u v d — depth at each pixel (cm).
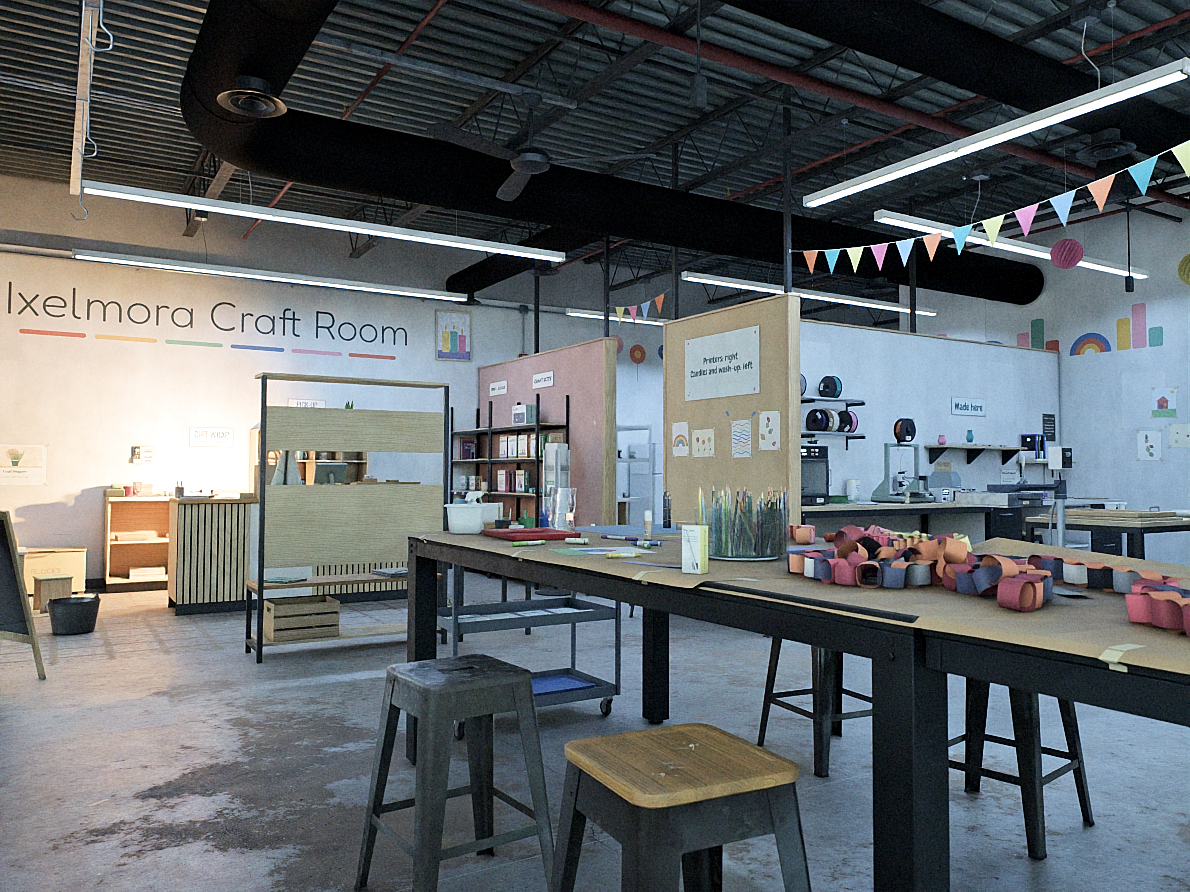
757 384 656.3
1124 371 872.2
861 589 182.4
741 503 250.3
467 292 987.9
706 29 570.9
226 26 383.9
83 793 315.4
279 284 966.7
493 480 1043.5
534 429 952.5
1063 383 924.5
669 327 752.6
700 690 468.1
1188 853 268.2
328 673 505.0
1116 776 336.5
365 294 1016.0
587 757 153.4
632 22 449.5
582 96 548.2
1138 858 264.6
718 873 173.8
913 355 809.7
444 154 593.4
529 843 274.0
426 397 1050.5
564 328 1151.7
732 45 586.5
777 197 909.3
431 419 592.9
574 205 647.5
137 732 389.5
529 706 235.4
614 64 511.8
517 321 1116.4
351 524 562.9
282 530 540.8
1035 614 150.4
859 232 805.1
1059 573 195.9
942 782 150.1
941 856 149.4
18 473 836.9
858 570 186.5
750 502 260.1
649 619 406.9
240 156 521.0
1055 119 457.9
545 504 847.1
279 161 541.5
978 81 454.4
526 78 639.9
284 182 874.2
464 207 618.2
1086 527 567.8
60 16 554.9
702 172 838.7
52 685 474.6
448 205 613.2
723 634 631.5
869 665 530.6
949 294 1044.6
